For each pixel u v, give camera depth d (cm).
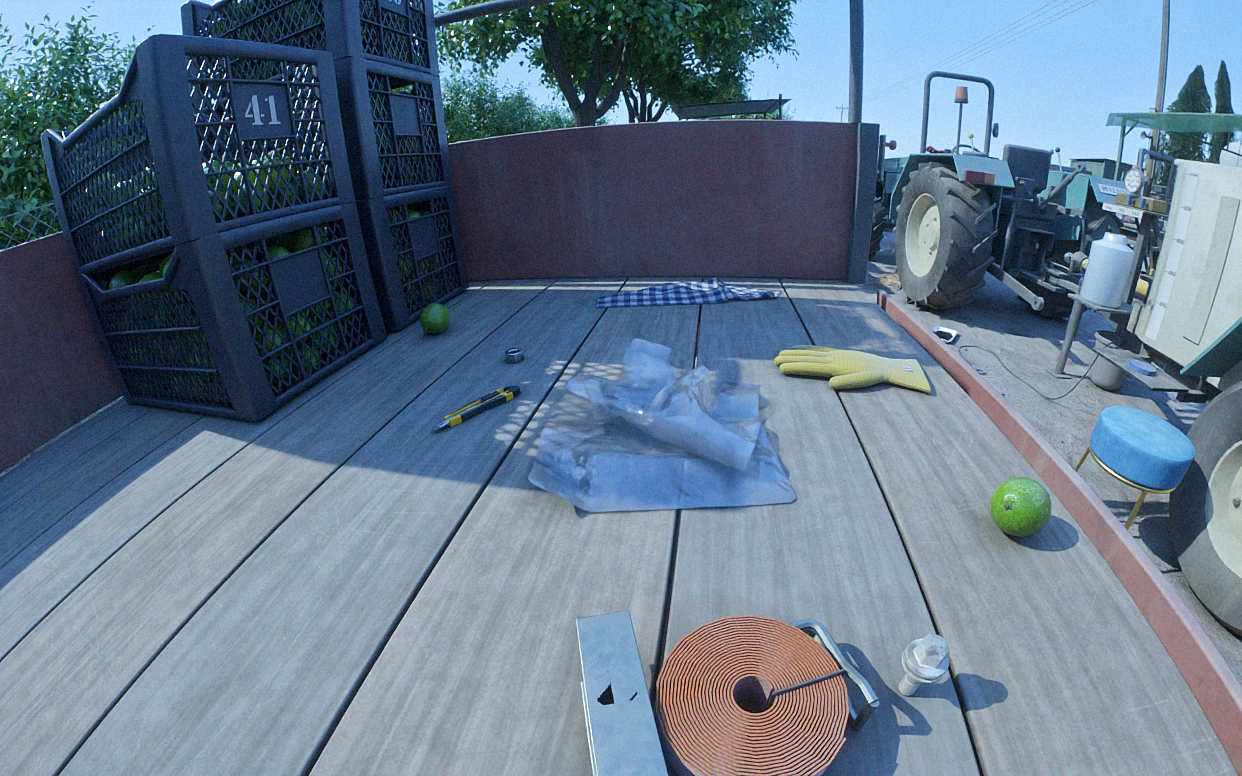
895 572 34.0
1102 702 19.9
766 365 71.5
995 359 233.3
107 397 70.0
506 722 25.2
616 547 39.3
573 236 125.3
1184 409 165.9
